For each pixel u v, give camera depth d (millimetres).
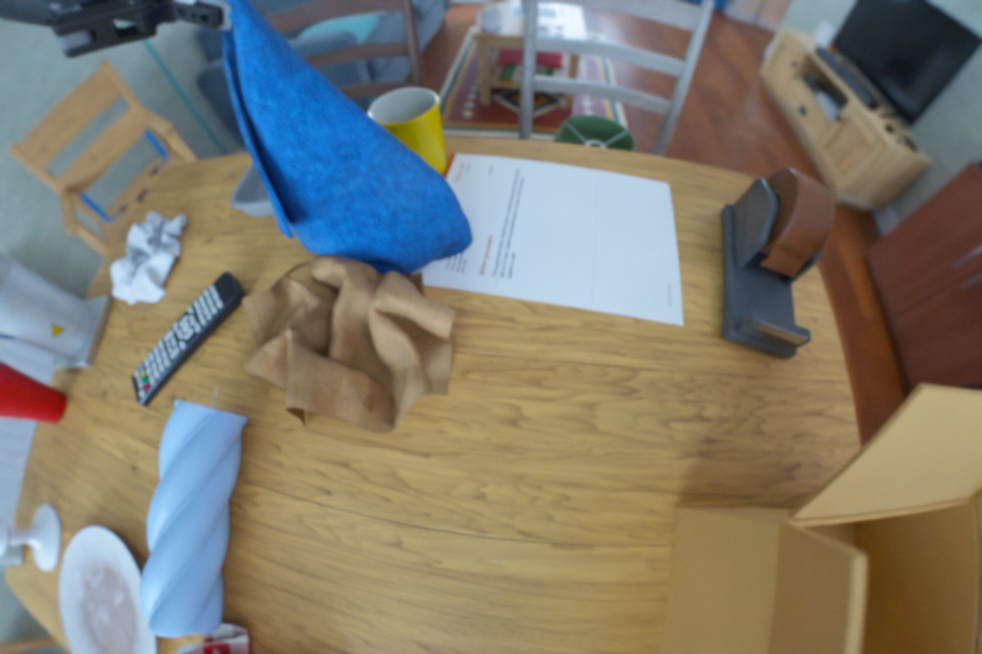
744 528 163
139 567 224
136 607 198
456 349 320
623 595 229
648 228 372
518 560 245
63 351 291
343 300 272
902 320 997
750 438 275
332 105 209
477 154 429
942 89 718
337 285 317
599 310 331
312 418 295
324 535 253
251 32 143
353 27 1200
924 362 872
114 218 710
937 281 820
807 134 1516
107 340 335
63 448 270
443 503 265
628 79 1819
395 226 318
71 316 294
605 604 227
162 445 214
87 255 797
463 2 2494
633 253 358
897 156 1003
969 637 78
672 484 264
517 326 327
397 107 366
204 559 201
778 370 300
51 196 619
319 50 1016
